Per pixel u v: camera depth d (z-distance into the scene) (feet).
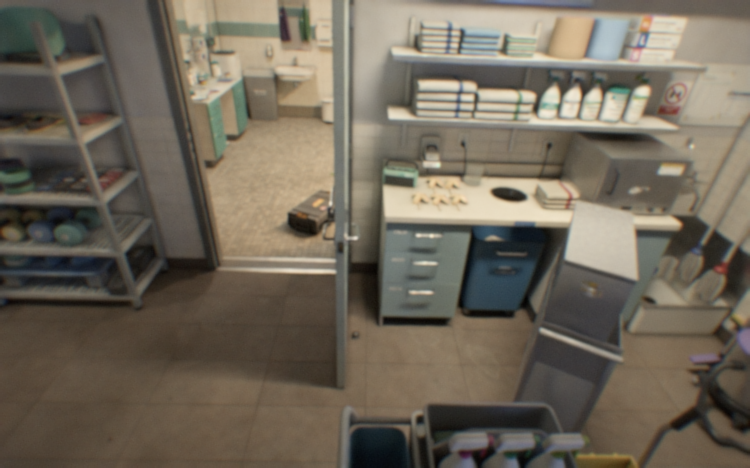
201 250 10.149
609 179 7.290
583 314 5.507
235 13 19.513
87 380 7.474
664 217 7.685
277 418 6.977
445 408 3.803
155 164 8.911
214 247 10.244
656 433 4.071
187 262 10.331
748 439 6.987
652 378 8.019
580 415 6.275
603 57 7.081
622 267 5.161
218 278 10.140
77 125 6.928
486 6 7.359
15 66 6.356
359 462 4.226
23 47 7.283
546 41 7.681
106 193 7.835
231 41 20.167
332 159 17.190
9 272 8.645
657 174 7.248
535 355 6.171
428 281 8.216
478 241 8.017
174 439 6.592
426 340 8.643
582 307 5.467
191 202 9.423
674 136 8.695
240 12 19.493
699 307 8.675
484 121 7.495
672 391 7.774
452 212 7.525
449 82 7.263
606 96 7.558
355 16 7.423
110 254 8.257
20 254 8.736
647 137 8.115
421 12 7.399
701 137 8.712
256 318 9.003
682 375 8.112
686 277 9.456
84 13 7.351
